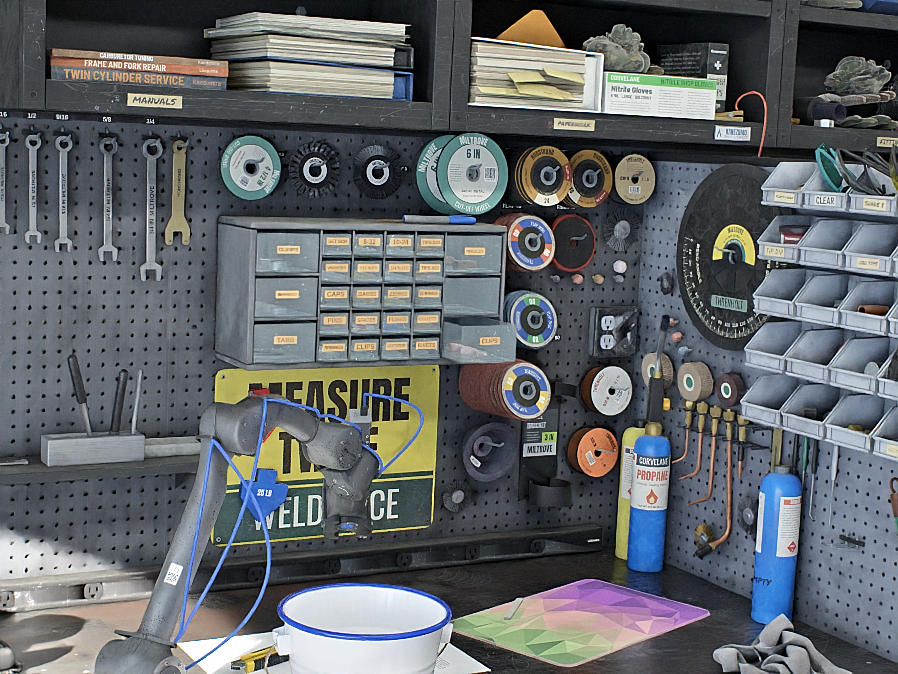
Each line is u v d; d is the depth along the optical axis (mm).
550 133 2651
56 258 2576
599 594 2842
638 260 3155
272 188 2715
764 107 2847
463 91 2557
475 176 2914
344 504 2390
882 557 2565
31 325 2570
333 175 2780
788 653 2415
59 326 2593
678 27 3116
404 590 2187
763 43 2870
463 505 3008
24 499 2604
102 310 2626
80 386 2507
